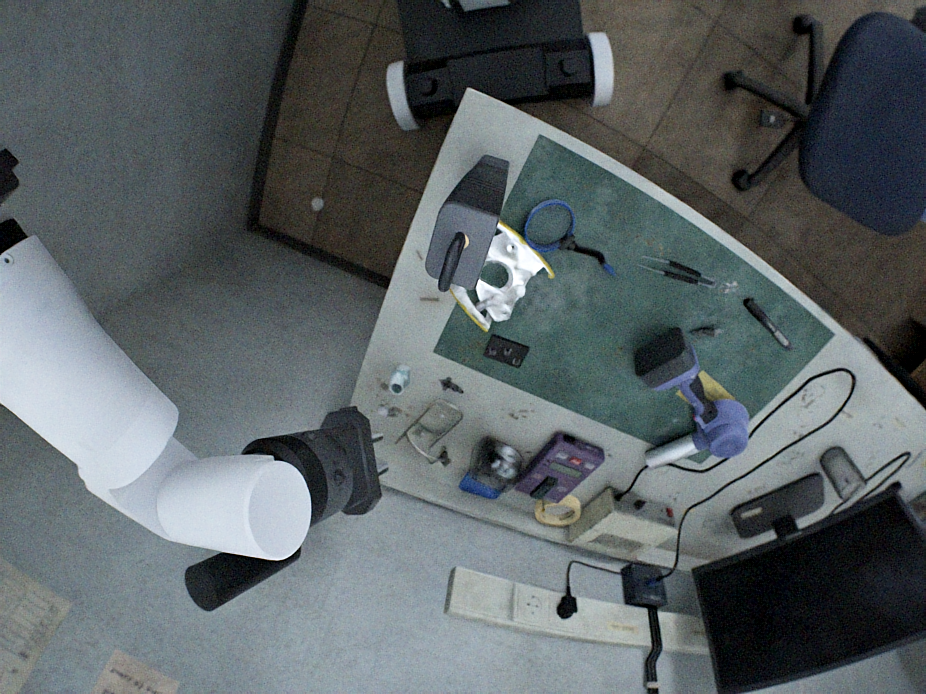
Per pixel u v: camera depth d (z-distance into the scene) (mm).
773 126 670
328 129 1120
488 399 651
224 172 1000
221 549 209
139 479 209
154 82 586
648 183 421
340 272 1328
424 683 509
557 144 412
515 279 515
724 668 546
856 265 1074
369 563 640
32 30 302
